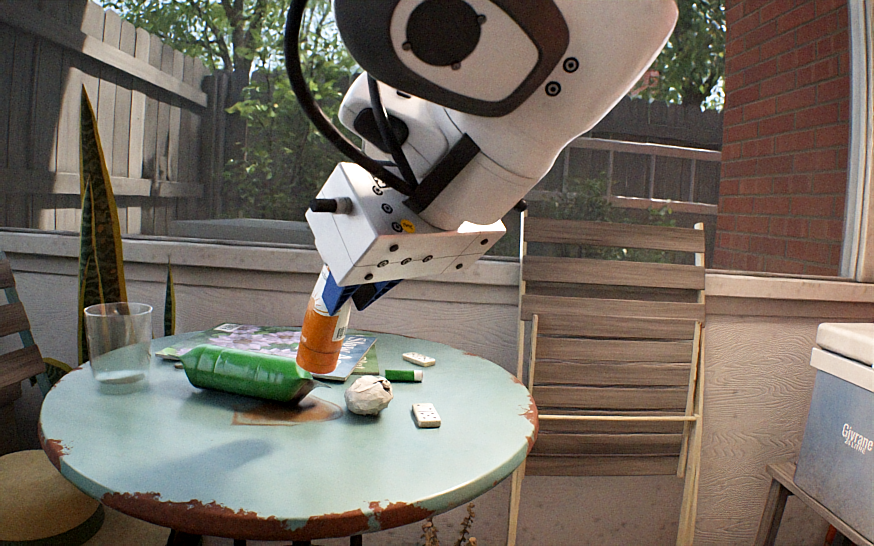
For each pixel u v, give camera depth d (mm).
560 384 1120
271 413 528
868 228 1085
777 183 1114
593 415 1024
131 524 656
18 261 1085
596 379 1022
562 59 243
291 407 550
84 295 856
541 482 1144
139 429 457
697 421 993
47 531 546
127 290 1099
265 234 1127
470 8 205
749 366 1118
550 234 1050
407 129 296
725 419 1131
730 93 1879
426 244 345
